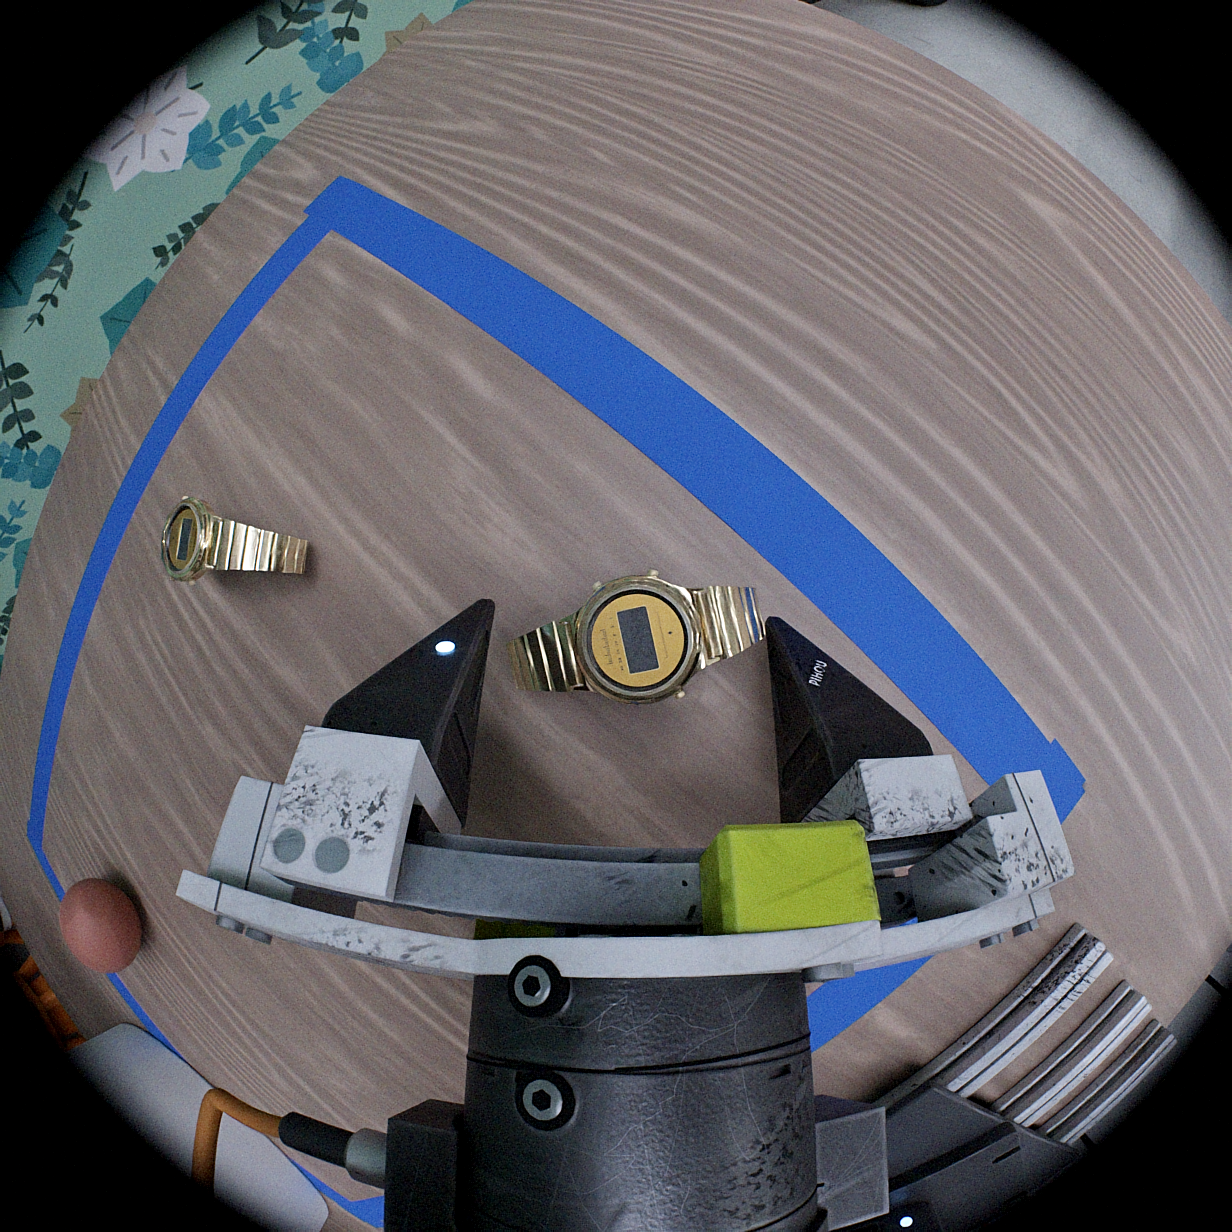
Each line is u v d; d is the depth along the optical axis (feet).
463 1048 0.555
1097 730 0.464
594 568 0.540
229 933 0.608
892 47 0.489
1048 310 0.473
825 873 0.201
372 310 0.582
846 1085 0.490
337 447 0.582
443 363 0.566
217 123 0.488
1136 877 0.442
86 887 0.535
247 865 0.229
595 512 0.541
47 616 0.691
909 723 0.345
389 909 0.567
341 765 0.249
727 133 0.527
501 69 0.575
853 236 0.507
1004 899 0.216
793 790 0.373
